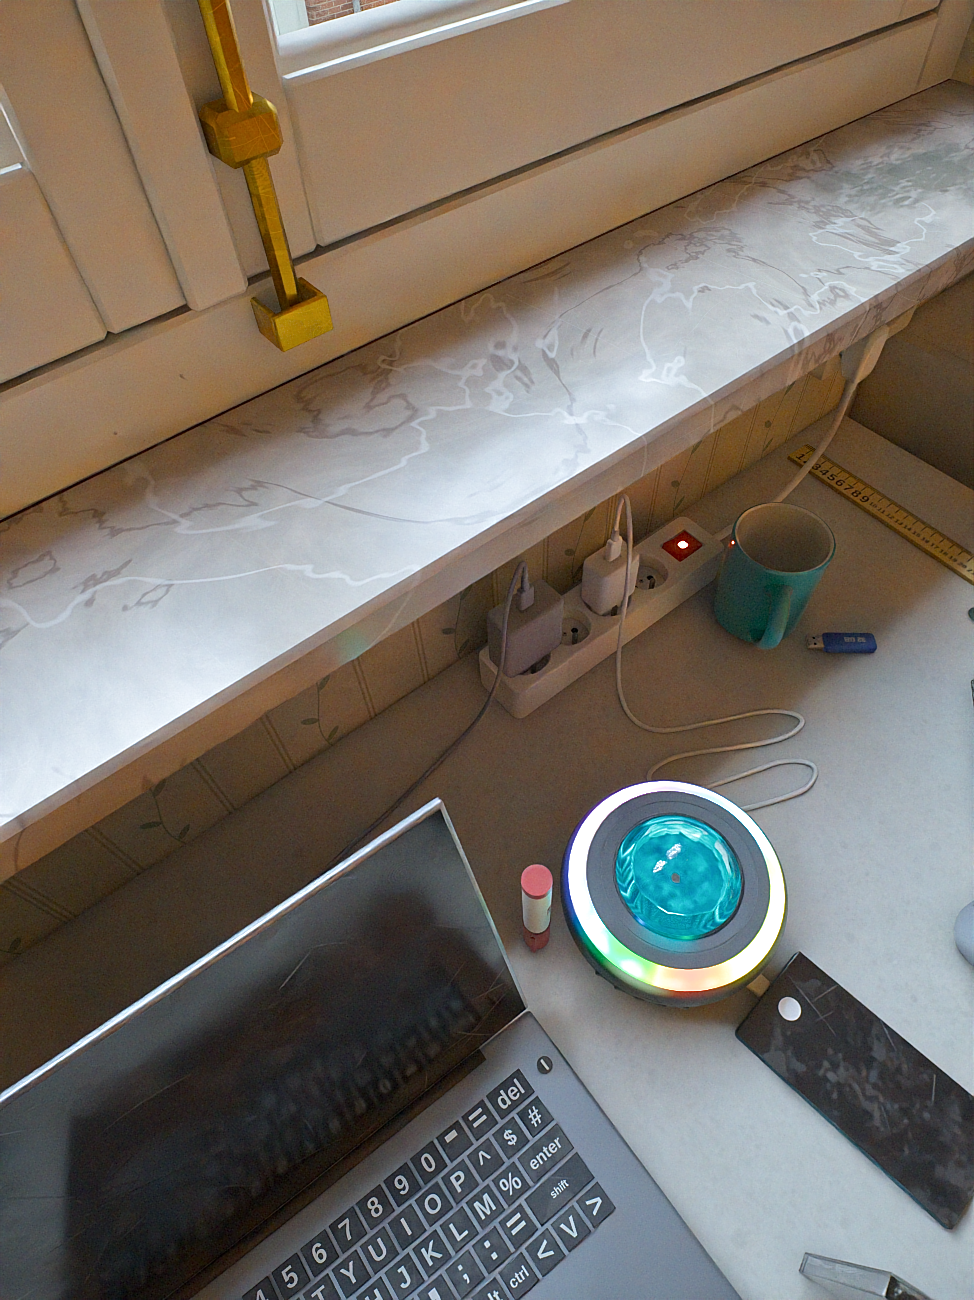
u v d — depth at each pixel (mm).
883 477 776
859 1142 446
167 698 321
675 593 668
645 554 676
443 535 368
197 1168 370
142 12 283
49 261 327
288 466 400
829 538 605
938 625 668
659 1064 483
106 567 365
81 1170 326
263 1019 349
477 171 433
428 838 357
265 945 328
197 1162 368
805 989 497
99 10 275
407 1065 434
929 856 552
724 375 430
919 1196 430
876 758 598
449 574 367
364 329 451
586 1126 452
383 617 355
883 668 645
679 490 731
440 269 458
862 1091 462
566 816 581
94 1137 322
